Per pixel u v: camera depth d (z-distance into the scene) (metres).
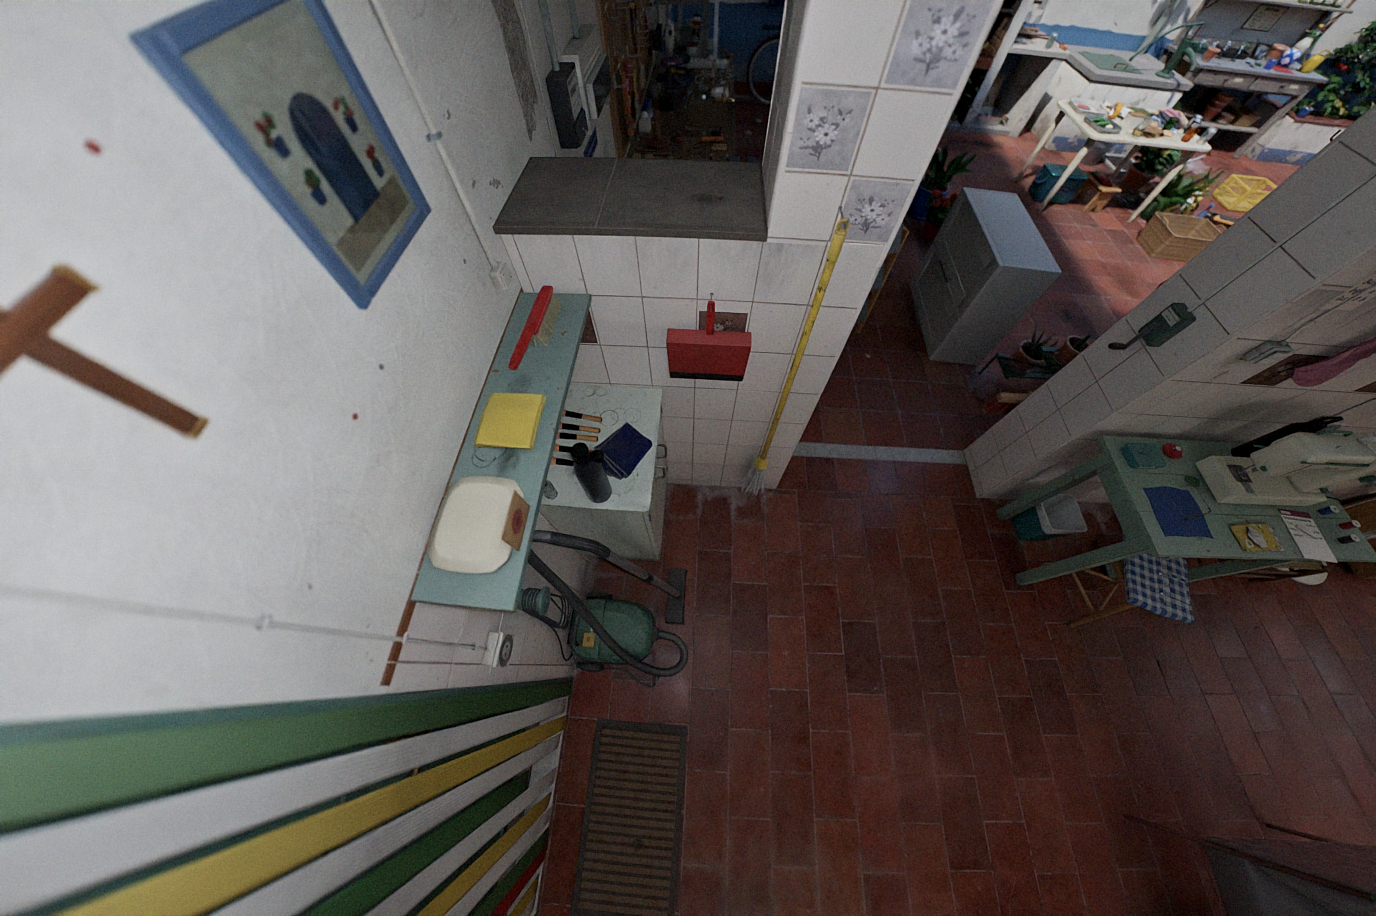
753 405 1.540
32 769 0.255
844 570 1.999
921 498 2.188
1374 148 0.809
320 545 0.522
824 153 0.767
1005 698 1.710
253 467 0.431
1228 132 4.559
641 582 1.969
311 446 0.504
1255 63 3.718
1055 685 1.730
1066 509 1.958
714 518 2.132
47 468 0.275
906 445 2.353
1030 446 1.827
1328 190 0.883
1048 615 1.881
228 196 0.387
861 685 1.746
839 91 0.675
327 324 0.518
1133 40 3.959
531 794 1.268
